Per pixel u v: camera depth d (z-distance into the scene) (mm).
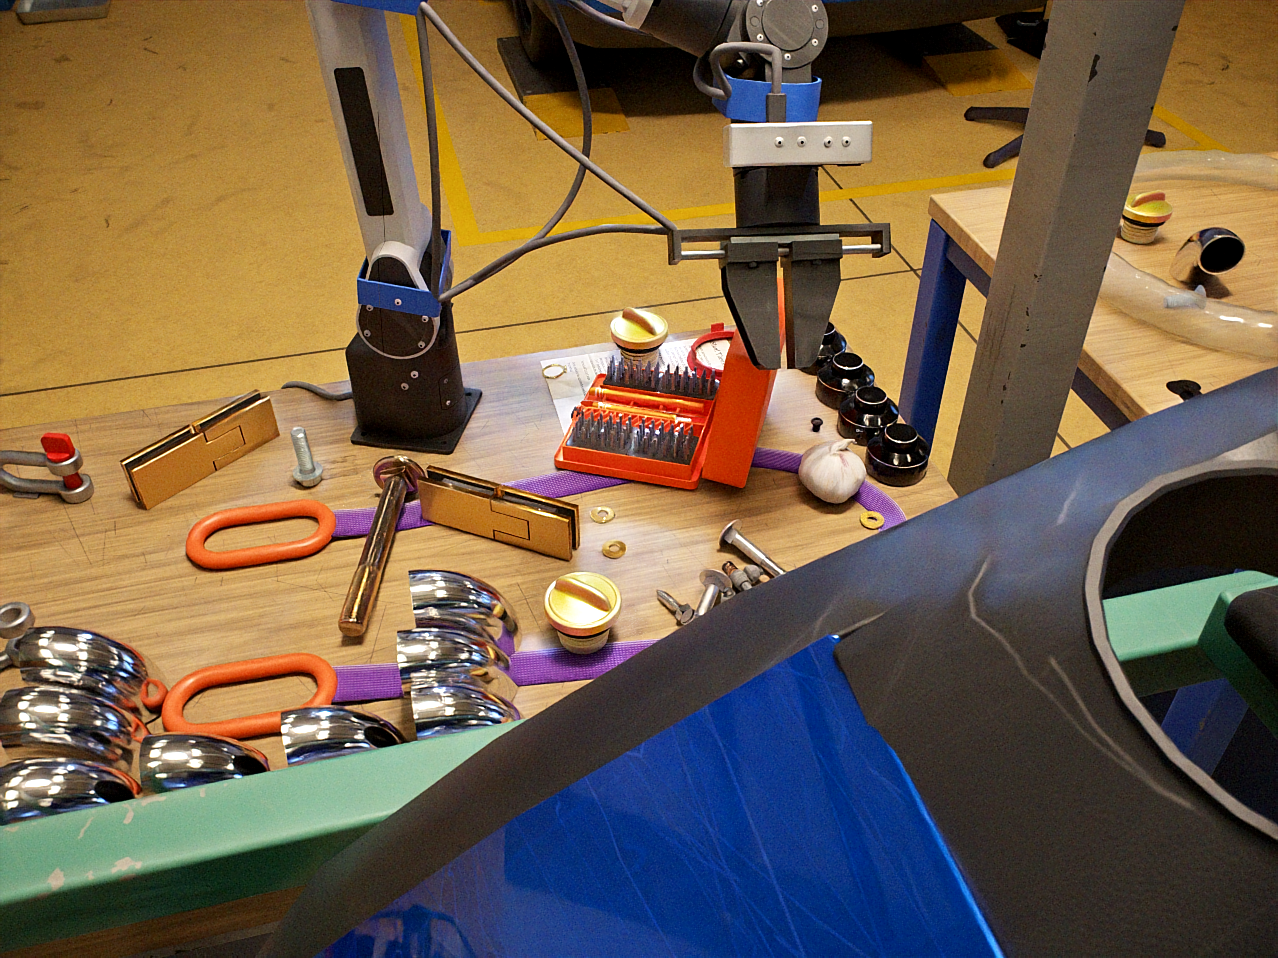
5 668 752
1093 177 790
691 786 229
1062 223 809
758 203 734
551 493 886
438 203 769
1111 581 228
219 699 731
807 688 226
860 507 874
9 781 602
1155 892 169
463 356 2555
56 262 2897
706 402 948
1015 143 3318
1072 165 779
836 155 688
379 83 754
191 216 3093
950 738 200
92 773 625
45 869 353
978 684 201
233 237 2998
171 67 3976
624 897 223
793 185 723
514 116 3625
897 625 219
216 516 850
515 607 793
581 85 781
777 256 740
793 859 206
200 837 361
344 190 3214
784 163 686
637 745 243
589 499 883
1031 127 810
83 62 4017
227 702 729
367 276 823
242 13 4431
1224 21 4319
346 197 3180
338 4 717
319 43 733
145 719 712
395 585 810
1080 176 787
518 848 246
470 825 264
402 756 385
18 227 3046
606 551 834
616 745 249
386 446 932
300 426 957
